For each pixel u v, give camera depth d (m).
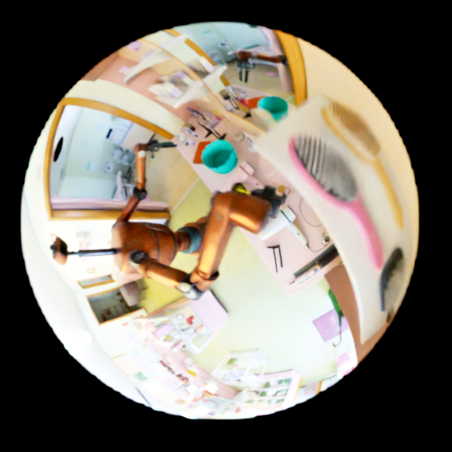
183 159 2.041
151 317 1.414
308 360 0.799
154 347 2.067
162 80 0.352
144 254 0.584
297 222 0.545
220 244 0.310
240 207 0.248
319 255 0.482
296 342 1.070
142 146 0.608
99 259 1.561
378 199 0.062
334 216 0.103
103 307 3.086
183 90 0.359
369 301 0.052
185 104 0.716
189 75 0.284
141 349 1.850
